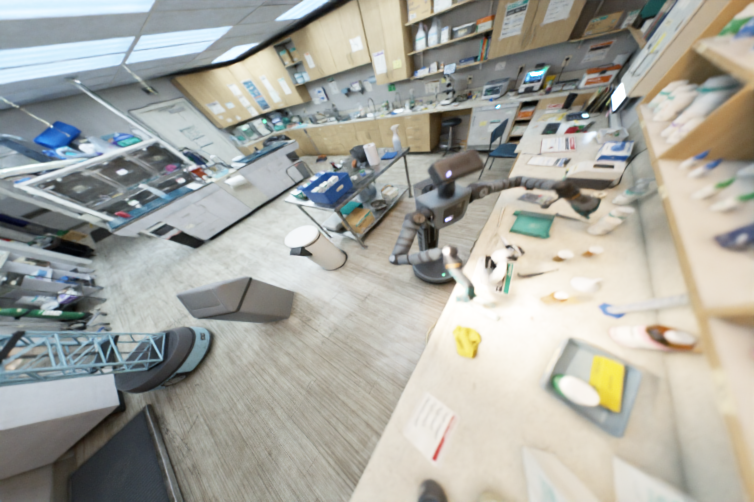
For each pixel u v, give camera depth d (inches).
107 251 153.85
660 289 23.67
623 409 17.45
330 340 61.17
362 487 18.53
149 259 127.94
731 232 14.49
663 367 19.63
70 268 126.36
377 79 121.88
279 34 128.01
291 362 59.05
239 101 170.36
